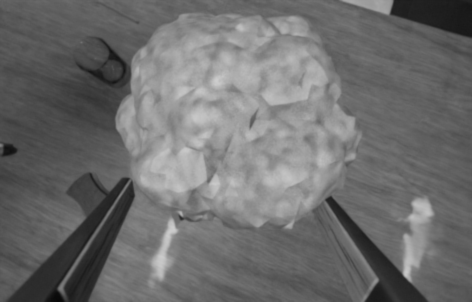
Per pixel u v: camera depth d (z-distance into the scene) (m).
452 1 1.346
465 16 1.335
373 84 0.567
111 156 0.563
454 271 0.520
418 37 0.576
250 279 0.527
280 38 0.093
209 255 0.535
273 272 0.528
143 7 0.600
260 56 0.092
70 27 0.599
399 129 0.554
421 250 0.526
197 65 0.089
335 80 0.094
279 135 0.086
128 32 0.594
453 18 1.336
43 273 0.061
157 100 0.094
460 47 0.571
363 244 0.080
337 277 0.524
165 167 0.092
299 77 0.085
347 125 0.094
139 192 0.553
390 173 0.544
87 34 0.596
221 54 0.087
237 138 0.088
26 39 0.599
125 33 0.594
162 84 0.091
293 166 0.081
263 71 0.088
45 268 0.062
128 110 0.111
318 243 0.532
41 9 0.606
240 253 0.534
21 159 0.567
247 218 0.089
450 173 0.541
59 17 0.603
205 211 0.102
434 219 0.532
